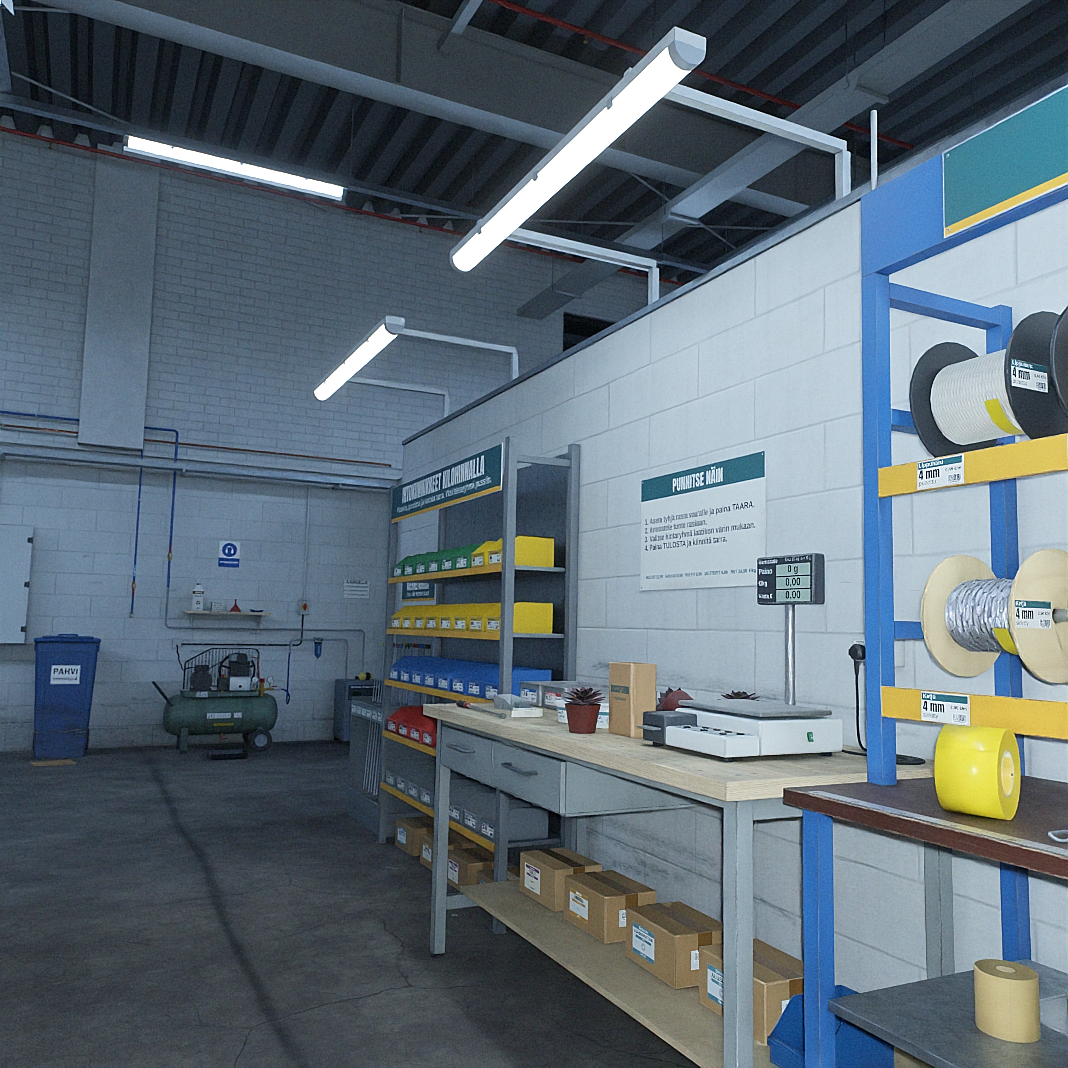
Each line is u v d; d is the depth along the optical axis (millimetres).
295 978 3074
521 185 2906
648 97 2315
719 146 7970
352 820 5539
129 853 4660
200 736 8795
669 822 3153
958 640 1823
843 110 6162
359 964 3210
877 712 1821
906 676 2290
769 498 2792
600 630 3652
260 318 9349
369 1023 2741
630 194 9401
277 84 7630
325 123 8203
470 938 3499
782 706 2283
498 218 3076
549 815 3910
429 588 5484
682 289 3265
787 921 2613
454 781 4354
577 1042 2646
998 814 1471
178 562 8824
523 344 10686
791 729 2142
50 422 8425
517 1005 2893
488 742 2956
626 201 9556
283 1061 2496
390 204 9746
